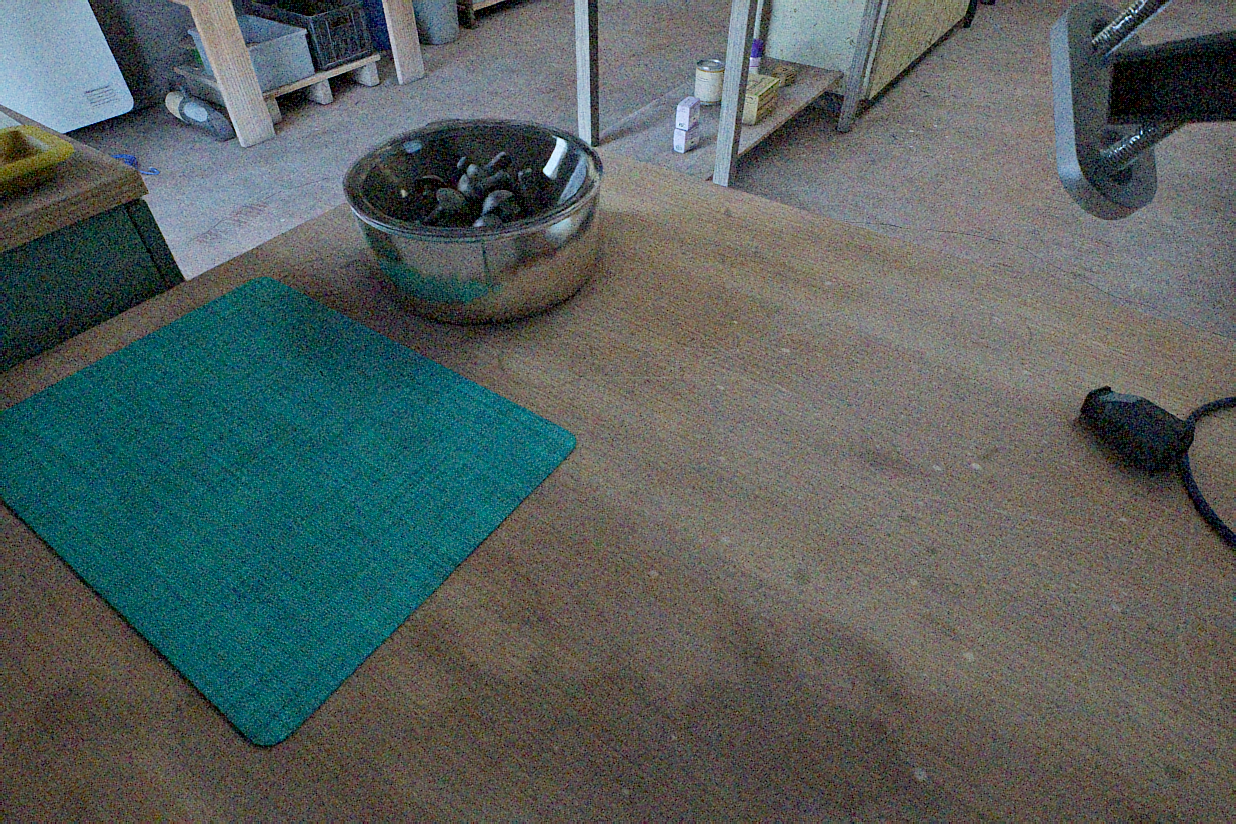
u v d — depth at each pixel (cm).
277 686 35.8
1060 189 245.9
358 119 289.2
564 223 54.5
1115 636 38.0
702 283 62.3
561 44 359.3
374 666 36.7
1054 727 34.5
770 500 44.7
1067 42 30.2
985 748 33.8
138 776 32.8
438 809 31.8
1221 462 47.1
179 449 47.6
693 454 47.6
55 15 245.9
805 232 68.8
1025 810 31.9
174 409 50.4
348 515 43.6
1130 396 47.8
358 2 297.4
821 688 35.9
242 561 41.2
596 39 202.5
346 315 58.8
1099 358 55.0
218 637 37.7
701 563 41.3
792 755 33.6
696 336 56.9
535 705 35.3
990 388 52.4
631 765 33.2
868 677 36.3
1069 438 48.7
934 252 66.1
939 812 31.8
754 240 67.6
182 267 209.1
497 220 57.1
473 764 33.2
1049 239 221.6
